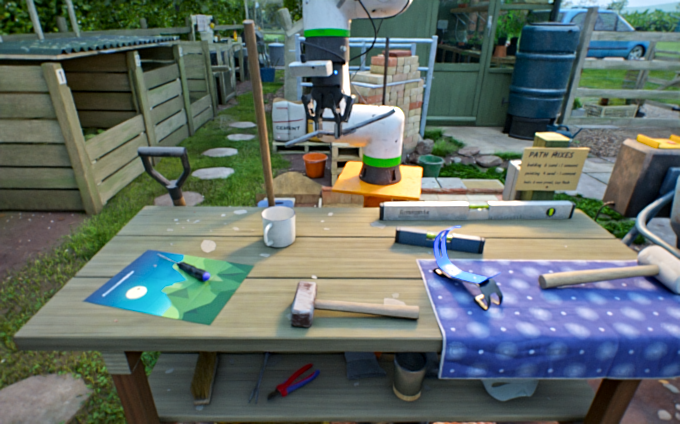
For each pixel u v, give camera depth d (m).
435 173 3.533
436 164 3.478
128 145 3.344
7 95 2.499
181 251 0.991
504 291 0.861
